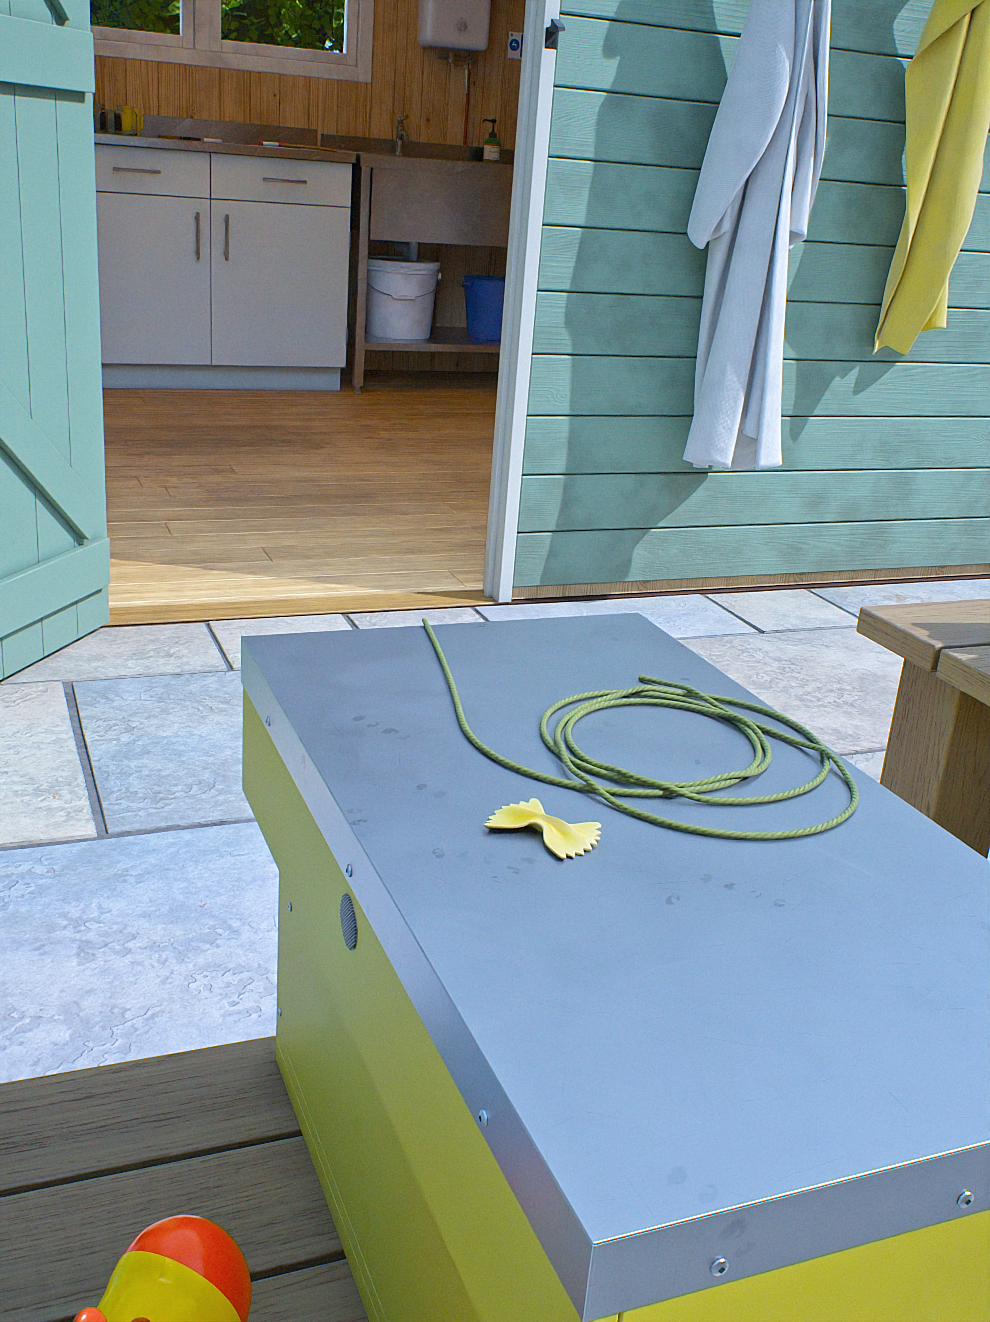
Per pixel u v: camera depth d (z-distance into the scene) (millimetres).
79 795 1861
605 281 2649
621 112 2537
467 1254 473
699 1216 380
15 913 1572
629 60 2507
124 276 4665
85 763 1968
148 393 4806
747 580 3063
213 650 2432
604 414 2757
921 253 2780
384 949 546
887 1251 421
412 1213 607
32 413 2155
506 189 5039
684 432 2841
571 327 2658
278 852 740
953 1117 429
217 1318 520
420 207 4942
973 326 3025
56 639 2331
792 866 579
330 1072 743
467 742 677
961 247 2935
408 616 2693
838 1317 424
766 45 2440
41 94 2041
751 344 2632
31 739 2020
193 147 4574
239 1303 530
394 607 2739
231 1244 540
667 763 671
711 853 584
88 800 1850
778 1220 394
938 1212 422
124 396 4716
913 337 2839
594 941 511
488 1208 449
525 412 2682
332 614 2669
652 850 583
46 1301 696
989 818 1073
